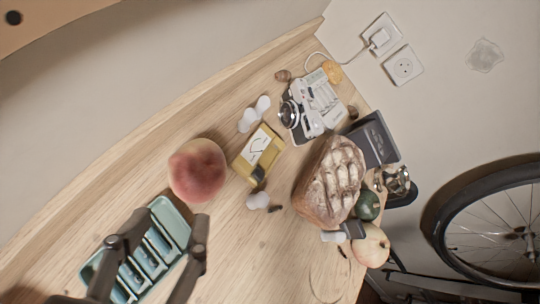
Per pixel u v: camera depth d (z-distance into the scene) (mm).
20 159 83
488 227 494
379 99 546
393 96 511
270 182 322
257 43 313
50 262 144
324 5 446
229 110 326
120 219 201
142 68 142
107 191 200
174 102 224
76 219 170
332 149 304
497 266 531
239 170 283
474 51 314
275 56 406
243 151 279
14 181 85
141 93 164
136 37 114
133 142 187
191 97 238
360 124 440
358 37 479
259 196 251
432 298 884
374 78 518
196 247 103
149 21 114
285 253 294
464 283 683
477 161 429
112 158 172
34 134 85
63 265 151
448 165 502
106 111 138
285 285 276
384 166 516
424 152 538
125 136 185
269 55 364
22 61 57
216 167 216
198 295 217
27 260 118
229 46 243
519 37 237
